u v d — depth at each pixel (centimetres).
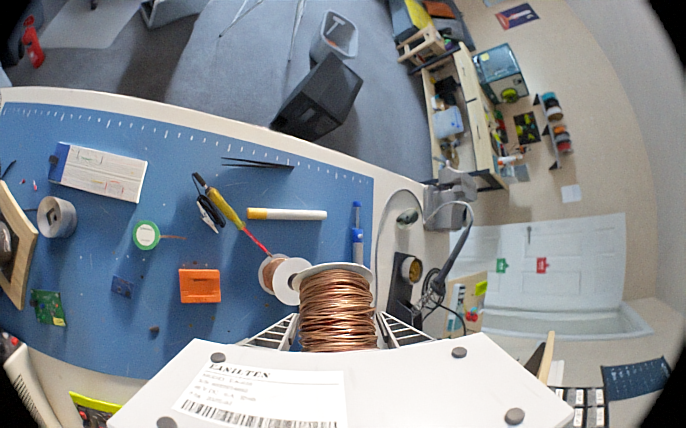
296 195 37.2
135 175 21.6
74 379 9.0
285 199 36.0
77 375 9.8
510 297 157.4
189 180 27.1
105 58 62.5
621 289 69.2
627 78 54.1
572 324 110.0
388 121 201.3
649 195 58.2
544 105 147.5
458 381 5.0
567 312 111.0
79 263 15.5
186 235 26.2
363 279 16.2
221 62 111.4
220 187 29.8
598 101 101.4
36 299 8.1
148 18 72.6
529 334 87.7
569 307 108.9
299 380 5.7
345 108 112.3
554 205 148.9
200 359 6.0
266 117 129.1
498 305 168.1
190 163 27.3
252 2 123.8
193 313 25.2
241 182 31.8
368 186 47.6
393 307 47.0
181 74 96.2
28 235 8.4
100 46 57.7
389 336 11.0
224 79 113.0
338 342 12.1
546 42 139.2
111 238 19.3
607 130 97.8
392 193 52.0
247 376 5.6
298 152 38.4
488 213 206.7
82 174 16.2
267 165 33.6
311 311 14.0
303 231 37.4
